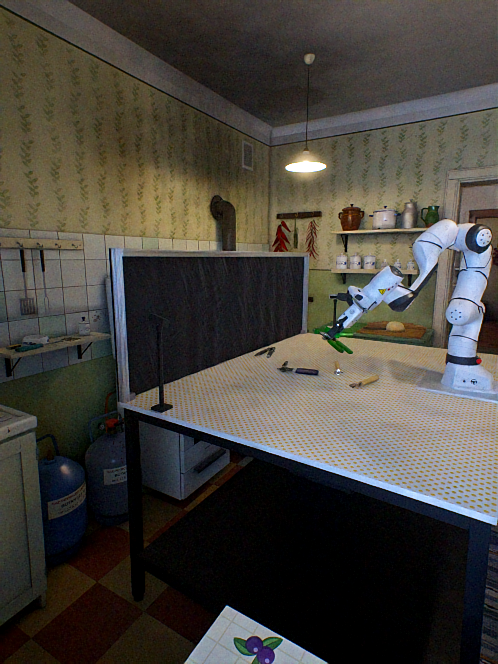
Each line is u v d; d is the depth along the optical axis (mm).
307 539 1791
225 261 2136
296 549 1731
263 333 2561
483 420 1444
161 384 1506
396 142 3467
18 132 1968
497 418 1463
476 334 1740
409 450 1216
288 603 1471
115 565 1951
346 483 1116
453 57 2618
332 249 3897
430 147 3343
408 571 1624
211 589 1529
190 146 3036
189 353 1956
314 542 1773
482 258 1649
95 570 1923
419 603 1481
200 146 3136
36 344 1944
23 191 2009
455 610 1458
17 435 1556
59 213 2179
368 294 1535
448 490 1014
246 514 1957
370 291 1532
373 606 1465
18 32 1938
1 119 1900
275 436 1301
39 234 2084
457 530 1866
